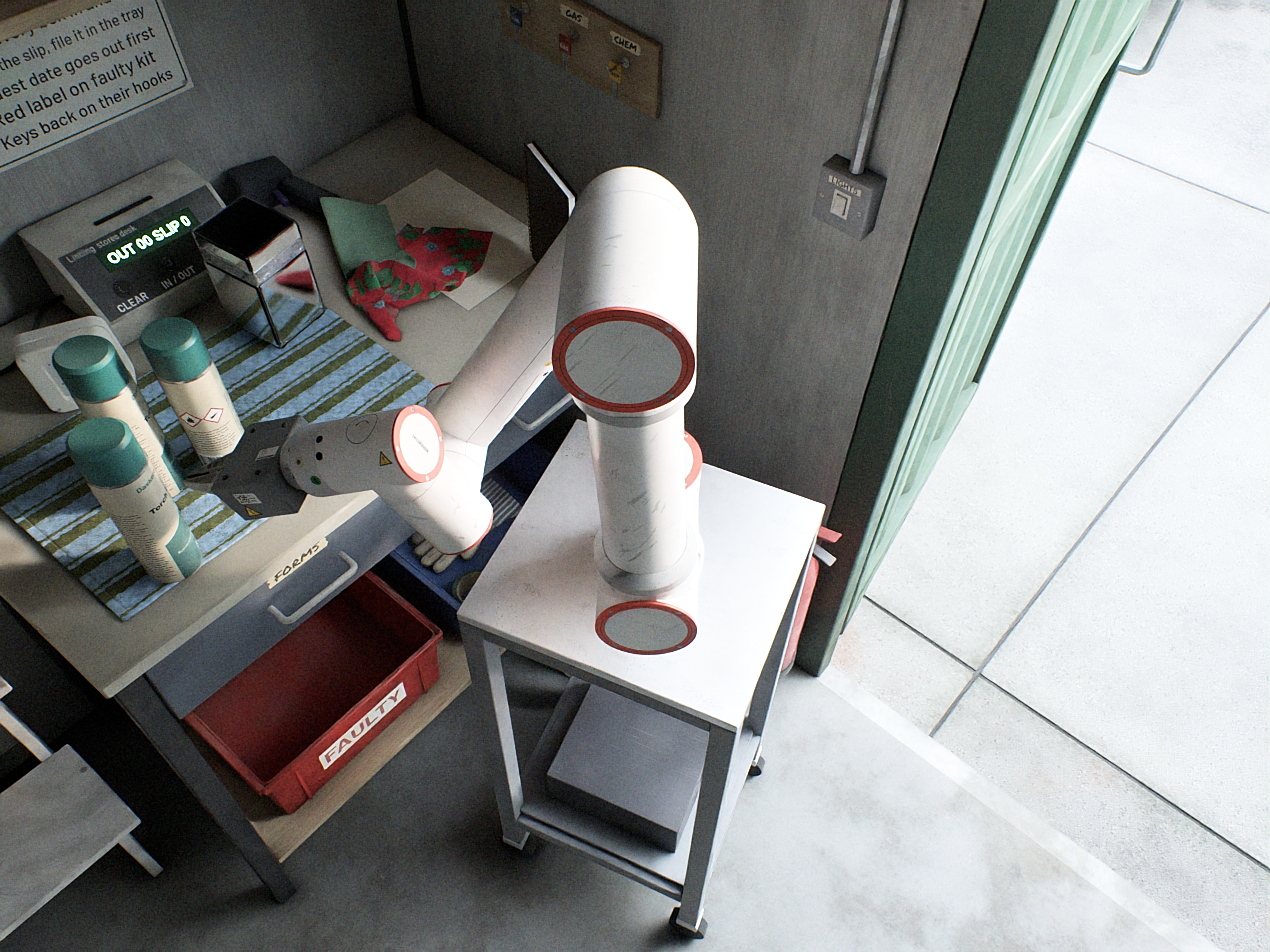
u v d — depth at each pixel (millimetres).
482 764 2187
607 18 1540
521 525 1444
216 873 2057
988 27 1185
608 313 796
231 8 1647
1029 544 2556
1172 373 2902
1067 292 3089
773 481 1969
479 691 1524
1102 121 3575
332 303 1681
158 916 2014
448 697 2104
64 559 1381
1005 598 2463
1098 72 1813
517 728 2235
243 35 1682
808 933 2010
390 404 1552
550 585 1387
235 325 1630
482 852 2082
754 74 1431
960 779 2196
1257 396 2856
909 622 2417
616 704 1925
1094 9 1603
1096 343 2967
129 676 1304
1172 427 2788
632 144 1673
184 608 1345
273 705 2084
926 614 2431
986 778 2200
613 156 1721
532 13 1633
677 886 1850
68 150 1574
